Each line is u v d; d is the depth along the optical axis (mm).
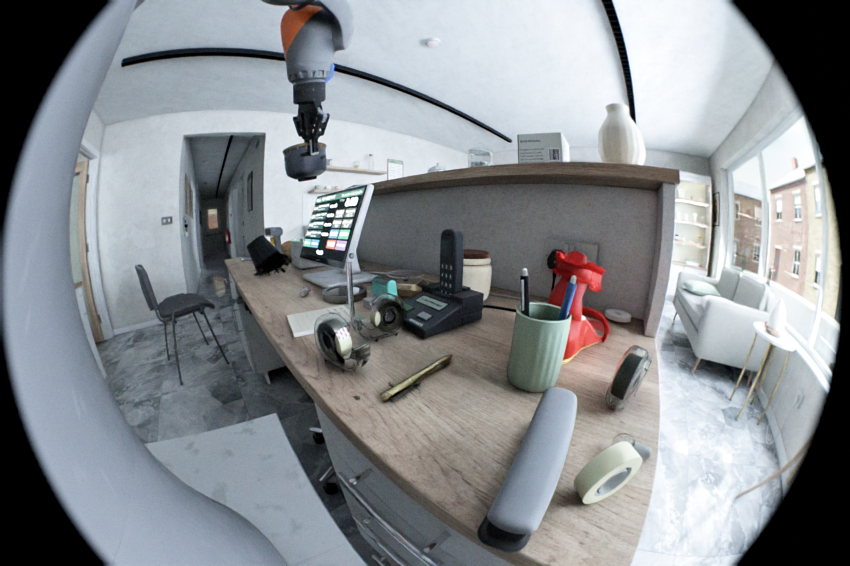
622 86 1503
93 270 1178
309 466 851
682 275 2007
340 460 369
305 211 3176
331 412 264
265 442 252
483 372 341
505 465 187
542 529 117
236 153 3809
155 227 1817
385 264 1165
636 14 543
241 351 1723
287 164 534
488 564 154
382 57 1703
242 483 183
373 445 215
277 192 2852
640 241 467
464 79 2110
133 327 1703
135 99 919
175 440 201
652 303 385
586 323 362
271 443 253
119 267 1517
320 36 330
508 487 126
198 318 2273
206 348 1682
